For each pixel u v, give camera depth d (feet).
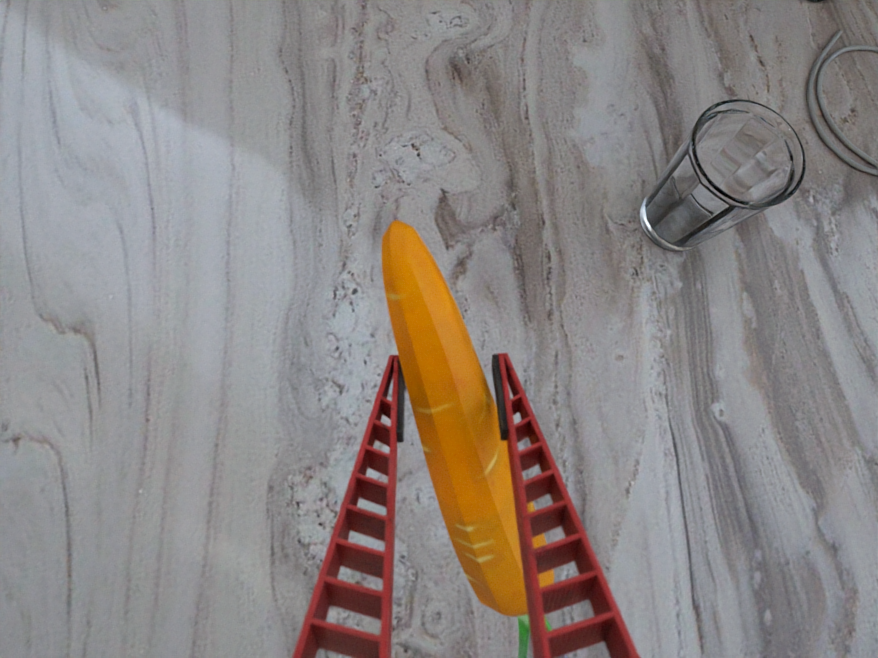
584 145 1.613
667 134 1.653
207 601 1.234
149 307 1.370
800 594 1.379
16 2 1.523
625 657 0.440
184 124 1.493
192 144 1.482
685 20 1.761
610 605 0.456
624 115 1.653
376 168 1.524
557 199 1.563
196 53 1.546
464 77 1.623
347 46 1.604
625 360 1.473
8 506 1.235
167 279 1.391
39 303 1.343
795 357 1.529
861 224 1.654
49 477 1.257
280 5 1.612
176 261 1.404
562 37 1.694
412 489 1.337
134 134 1.471
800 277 1.589
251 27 1.584
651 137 1.645
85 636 1.193
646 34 1.731
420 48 1.630
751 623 1.350
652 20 1.747
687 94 1.695
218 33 1.568
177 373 1.340
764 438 1.464
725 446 1.447
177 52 1.541
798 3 1.829
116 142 1.460
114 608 1.211
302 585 1.262
